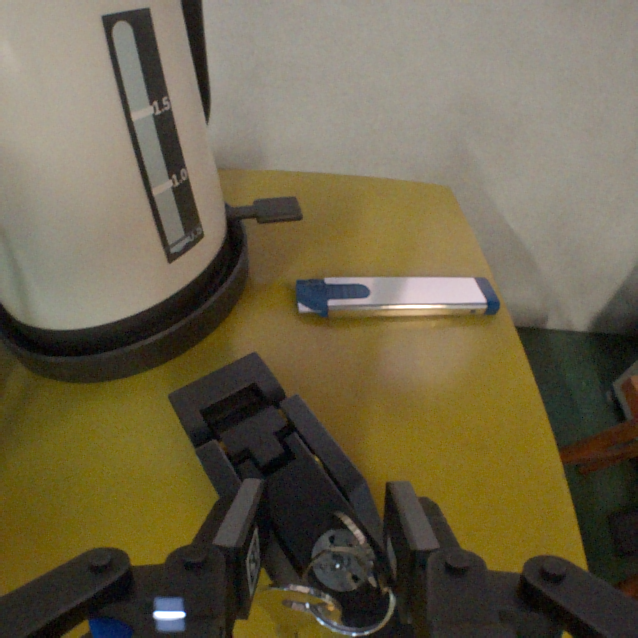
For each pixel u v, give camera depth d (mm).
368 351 208
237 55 685
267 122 804
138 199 144
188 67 146
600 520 810
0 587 110
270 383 158
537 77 663
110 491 147
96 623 53
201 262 194
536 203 911
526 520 145
